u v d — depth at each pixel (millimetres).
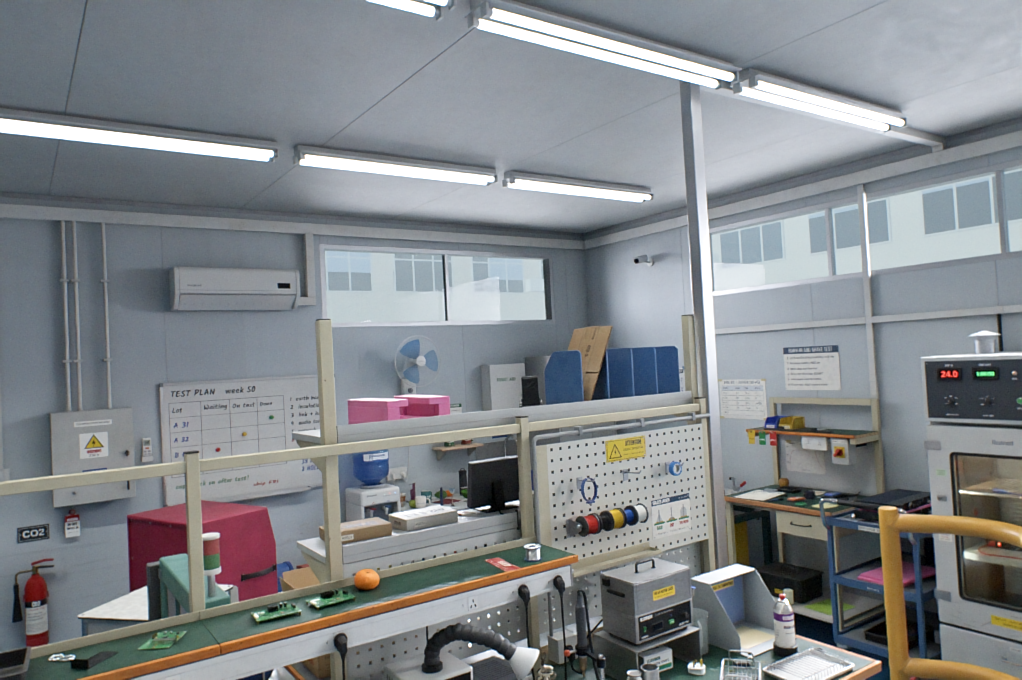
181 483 4855
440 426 2330
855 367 4769
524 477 2443
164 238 4889
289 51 2666
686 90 3050
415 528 2425
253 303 5061
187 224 4928
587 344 2897
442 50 2726
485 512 2639
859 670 2353
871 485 4653
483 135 3779
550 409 2581
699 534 2902
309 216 5457
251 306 5076
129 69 2750
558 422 2541
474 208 5571
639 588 2351
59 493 4355
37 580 4291
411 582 2076
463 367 6143
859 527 3950
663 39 2731
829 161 4696
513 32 2440
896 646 3281
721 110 3579
